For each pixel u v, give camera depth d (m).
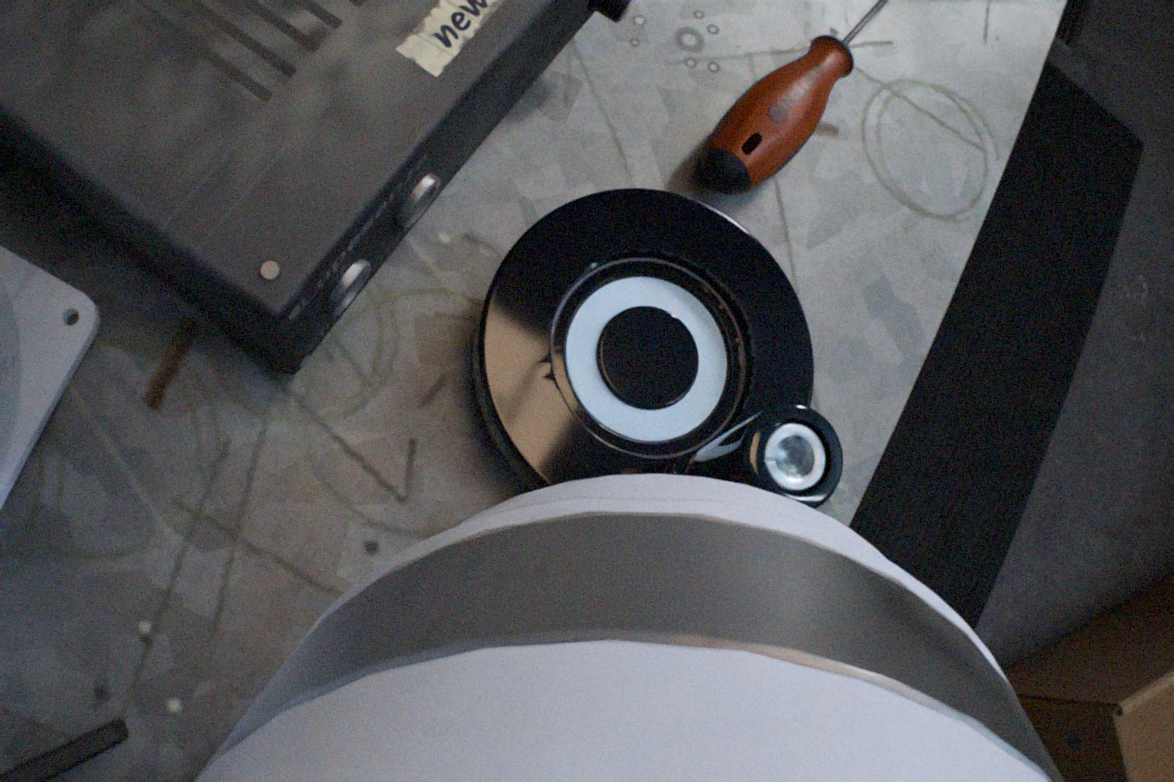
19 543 0.243
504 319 0.260
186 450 0.261
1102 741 0.949
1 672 0.234
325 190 0.219
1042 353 1.356
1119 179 1.481
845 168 0.334
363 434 0.274
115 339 0.262
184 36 0.218
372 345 0.281
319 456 0.270
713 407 0.277
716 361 0.280
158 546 0.253
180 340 0.267
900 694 0.053
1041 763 0.055
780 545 0.069
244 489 0.263
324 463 0.270
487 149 0.303
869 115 0.343
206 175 0.213
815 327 0.317
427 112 0.230
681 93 0.325
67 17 0.213
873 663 0.054
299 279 0.214
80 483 0.251
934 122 0.350
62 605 0.243
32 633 0.239
